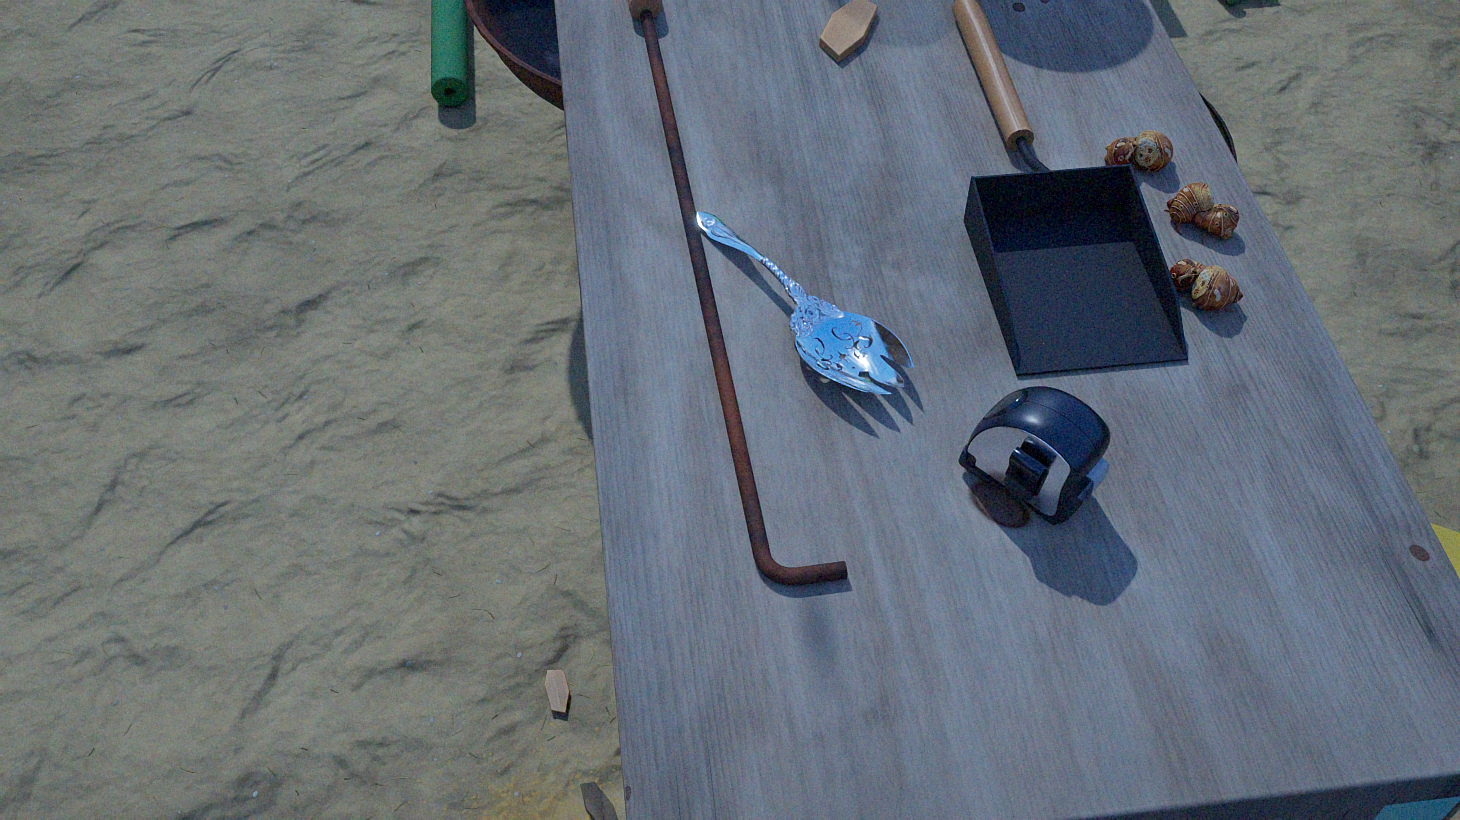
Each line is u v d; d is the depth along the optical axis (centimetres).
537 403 214.9
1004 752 67.1
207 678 185.2
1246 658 70.3
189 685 184.5
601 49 101.2
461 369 219.2
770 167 93.3
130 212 241.3
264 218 240.5
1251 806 66.2
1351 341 223.8
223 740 179.7
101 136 254.2
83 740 179.5
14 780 176.0
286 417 212.8
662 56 100.7
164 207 242.2
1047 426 71.5
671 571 73.4
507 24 217.9
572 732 180.8
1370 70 267.7
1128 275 86.8
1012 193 88.6
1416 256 235.9
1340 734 67.8
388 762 178.0
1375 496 76.7
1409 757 67.0
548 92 199.0
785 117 96.5
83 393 215.9
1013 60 100.7
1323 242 238.1
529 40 219.2
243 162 249.6
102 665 186.3
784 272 87.2
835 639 70.9
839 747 67.2
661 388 81.2
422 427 212.1
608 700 183.6
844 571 72.5
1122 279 86.6
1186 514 75.8
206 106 259.8
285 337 223.1
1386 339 224.1
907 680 69.5
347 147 252.5
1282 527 75.3
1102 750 67.2
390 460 208.3
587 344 83.4
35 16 276.3
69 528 200.0
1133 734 67.7
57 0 279.6
